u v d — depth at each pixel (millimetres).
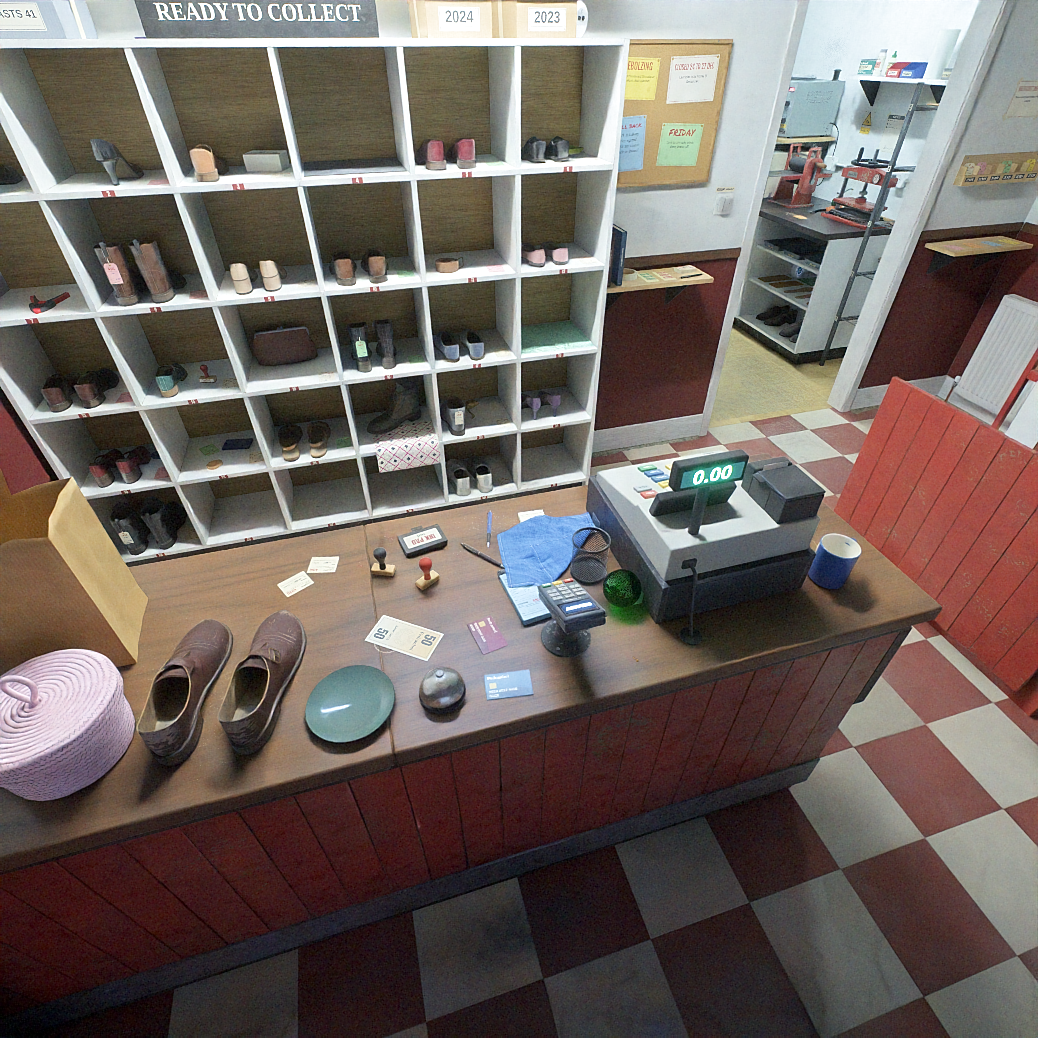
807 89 4017
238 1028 1391
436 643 1135
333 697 1039
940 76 3369
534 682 1067
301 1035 1381
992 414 3520
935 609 1204
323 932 1427
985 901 1592
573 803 1388
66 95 1812
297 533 2696
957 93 2682
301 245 2248
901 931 1539
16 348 2046
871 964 1484
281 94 1689
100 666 938
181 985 1446
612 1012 1412
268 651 1026
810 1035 1377
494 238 2419
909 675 2160
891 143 3840
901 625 1201
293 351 2346
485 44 1749
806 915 1568
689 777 1494
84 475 2348
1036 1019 1400
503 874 1526
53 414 2065
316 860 1201
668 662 1101
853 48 3983
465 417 2728
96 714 874
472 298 2563
